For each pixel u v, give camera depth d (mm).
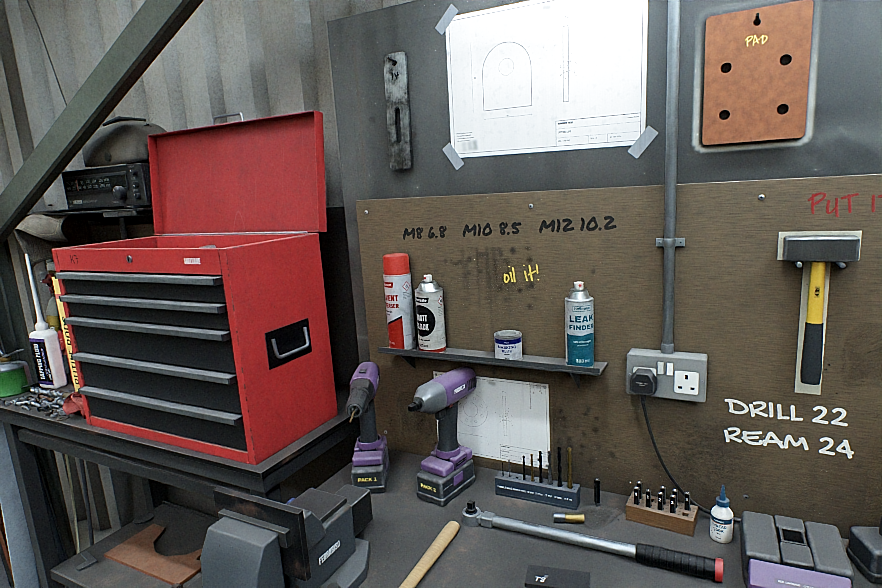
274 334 1333
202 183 1684
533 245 1226
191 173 1701
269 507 900
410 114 1318
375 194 1409
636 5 1052
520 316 1275
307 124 1476
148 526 2205
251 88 1781
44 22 2195
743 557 990
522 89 1183
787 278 1016
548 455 1221
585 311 1143
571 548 1084
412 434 1490
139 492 2501
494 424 1365
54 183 2390
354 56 1354
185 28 1859
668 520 1113
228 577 874
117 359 1462
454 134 1276
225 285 1222
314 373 1468
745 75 989
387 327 1455
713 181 1054
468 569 1044
